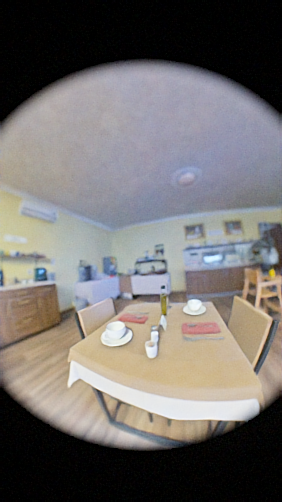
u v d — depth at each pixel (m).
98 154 1.167
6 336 0.727
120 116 0.710
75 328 1.581
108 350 0.374
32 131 0.560
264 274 2.295
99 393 0.343
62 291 2.239
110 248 4.446
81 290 2.464
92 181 1.692
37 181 1.290
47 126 0.588
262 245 1.891
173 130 0.900
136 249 4.187
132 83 0.404
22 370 0.519
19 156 0.749
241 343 0.386
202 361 0.273
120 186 1.966
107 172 1.547
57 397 0.410
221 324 0.464
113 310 0.864
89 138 0.901
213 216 3.333
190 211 3.310
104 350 0.372
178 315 0.666
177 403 0.190
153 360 0.317
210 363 0.255
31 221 1.645
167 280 2.993
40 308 1.310
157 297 3.340
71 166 1.250
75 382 0.601
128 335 0.472
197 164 1.436
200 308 0.693
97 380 0.295
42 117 0.479
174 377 0.233
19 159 0.787
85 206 2.496
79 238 2.947
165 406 0.197
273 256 1.715
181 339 0.421
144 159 1.366
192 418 0.156
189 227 3.587
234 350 0.275
